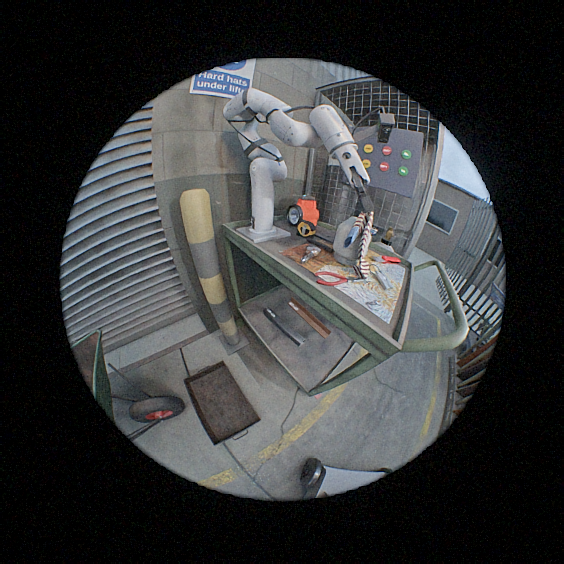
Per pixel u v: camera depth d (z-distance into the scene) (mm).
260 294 1116
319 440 452
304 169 780
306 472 254
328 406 635
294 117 486
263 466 311
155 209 558
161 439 275
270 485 206
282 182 747
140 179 400
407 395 583
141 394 452
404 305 262
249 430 493
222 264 798
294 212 704
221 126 352
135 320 733
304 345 807
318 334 878
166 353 778
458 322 107
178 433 358
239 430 482
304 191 898
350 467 266
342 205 714
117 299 567
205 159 418
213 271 546
